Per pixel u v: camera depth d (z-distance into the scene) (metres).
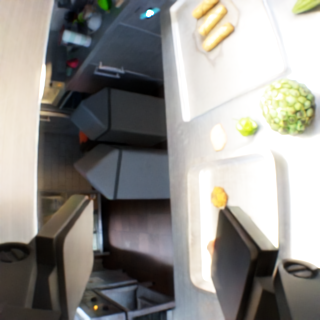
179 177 0.783
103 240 3.741
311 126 0.456
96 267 3.408
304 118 0.418
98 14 1.649
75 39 1.768
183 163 0.771
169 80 0.849
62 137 3.748
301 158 0.472
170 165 0.822
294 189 0.482
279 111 0.416
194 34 0.746
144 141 2.580
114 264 3.415
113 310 1.763
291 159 0.491
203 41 0.713
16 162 0.185
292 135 0.452
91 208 0.099
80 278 0.084
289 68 0.495
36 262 0.059
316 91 0.446
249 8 0.573
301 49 0.469
